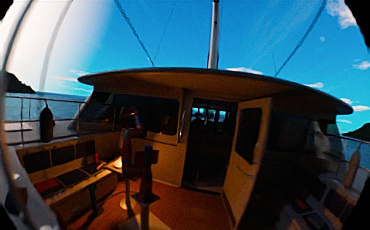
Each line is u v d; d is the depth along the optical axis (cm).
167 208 162.1
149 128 238.4
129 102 244.5
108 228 102.6
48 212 33.0
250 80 113.0
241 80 120.1
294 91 110.0
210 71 118.7
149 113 234.9
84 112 215.7
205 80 138.7
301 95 113.6
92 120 223.2
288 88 107.3
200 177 244.7
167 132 229.3
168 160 232.1
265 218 132.5
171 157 230.5
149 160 110.2
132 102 242.6
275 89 120.1
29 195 33.2
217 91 193.8
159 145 236.6
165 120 227.7
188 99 222.6
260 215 143.0
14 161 47.5
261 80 108.8
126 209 144.5
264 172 187.4
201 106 665.6
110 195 164.9
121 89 243.8
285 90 114.8
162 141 235.0
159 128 232.7
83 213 110.5
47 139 103.5
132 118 246.5
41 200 37.1
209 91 204.2
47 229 22.4
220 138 374.5
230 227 126.8
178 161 227.1
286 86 104.0
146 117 237.6
